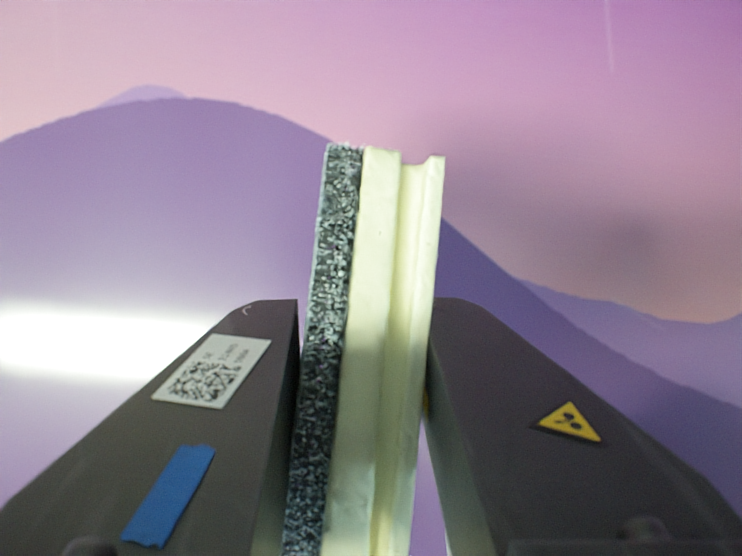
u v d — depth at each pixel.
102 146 0.228
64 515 0.064
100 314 0.234
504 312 0.242
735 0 0.235
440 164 0.109
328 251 0.104
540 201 0.239
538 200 0.238
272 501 0.077
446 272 0.239
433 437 0.101
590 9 0.233
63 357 0.235
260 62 0.228
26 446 0.237
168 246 0.233
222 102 0.229
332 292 0.104
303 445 0.100
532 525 0.063
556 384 0.090
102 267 0.232
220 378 0.090
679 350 0.247
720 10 0.235
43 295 0.232
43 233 0.230
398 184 0.108
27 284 0.232
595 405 0.085
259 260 0.235
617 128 0.237
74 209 0.230
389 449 0.109
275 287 0.236
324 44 0.229
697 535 0.063
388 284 0.106
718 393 0.249
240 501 0.066
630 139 0.238
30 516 0.064
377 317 0.105
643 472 0.072
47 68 0.225
